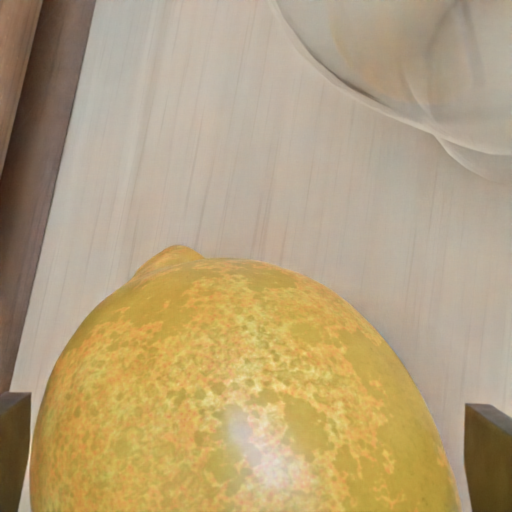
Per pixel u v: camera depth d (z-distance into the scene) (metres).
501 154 0.231
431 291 0.228
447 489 0.175
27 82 0.303
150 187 0.272
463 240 0.228
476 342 0.220
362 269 0.237
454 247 0.229
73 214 0.281
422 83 0.245
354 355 0.177
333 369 0.173
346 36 0.259
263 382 0.167
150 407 0.168
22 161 0.296
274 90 0.264
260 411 0.164
